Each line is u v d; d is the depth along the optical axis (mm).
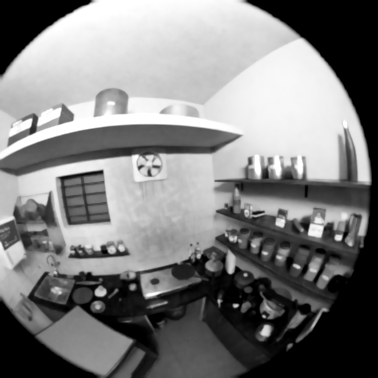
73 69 431
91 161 1046
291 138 503
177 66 700
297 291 321
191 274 997
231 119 1018
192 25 248
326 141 242
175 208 1345
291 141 509
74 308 400
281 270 453
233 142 1072
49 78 359
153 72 760
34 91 359
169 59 611
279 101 484
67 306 478
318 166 342
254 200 921
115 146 1030
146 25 242
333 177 235
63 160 940
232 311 542
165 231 1324
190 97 1218
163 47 473
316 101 198
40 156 683
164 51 517
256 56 393
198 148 1395
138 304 741
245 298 610
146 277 1039
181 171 1342
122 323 614
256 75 547
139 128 728
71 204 1106
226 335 450
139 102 1145
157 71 753
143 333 685
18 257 376
